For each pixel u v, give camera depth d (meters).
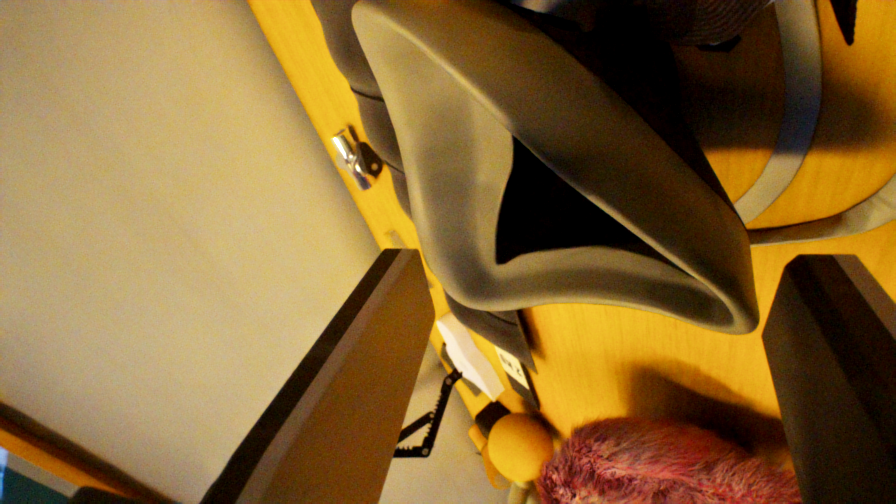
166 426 0.550
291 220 0.541
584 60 0.106
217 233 0.498
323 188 0.549
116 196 0.431
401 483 0.869
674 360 0.235
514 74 0.094
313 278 0.588
